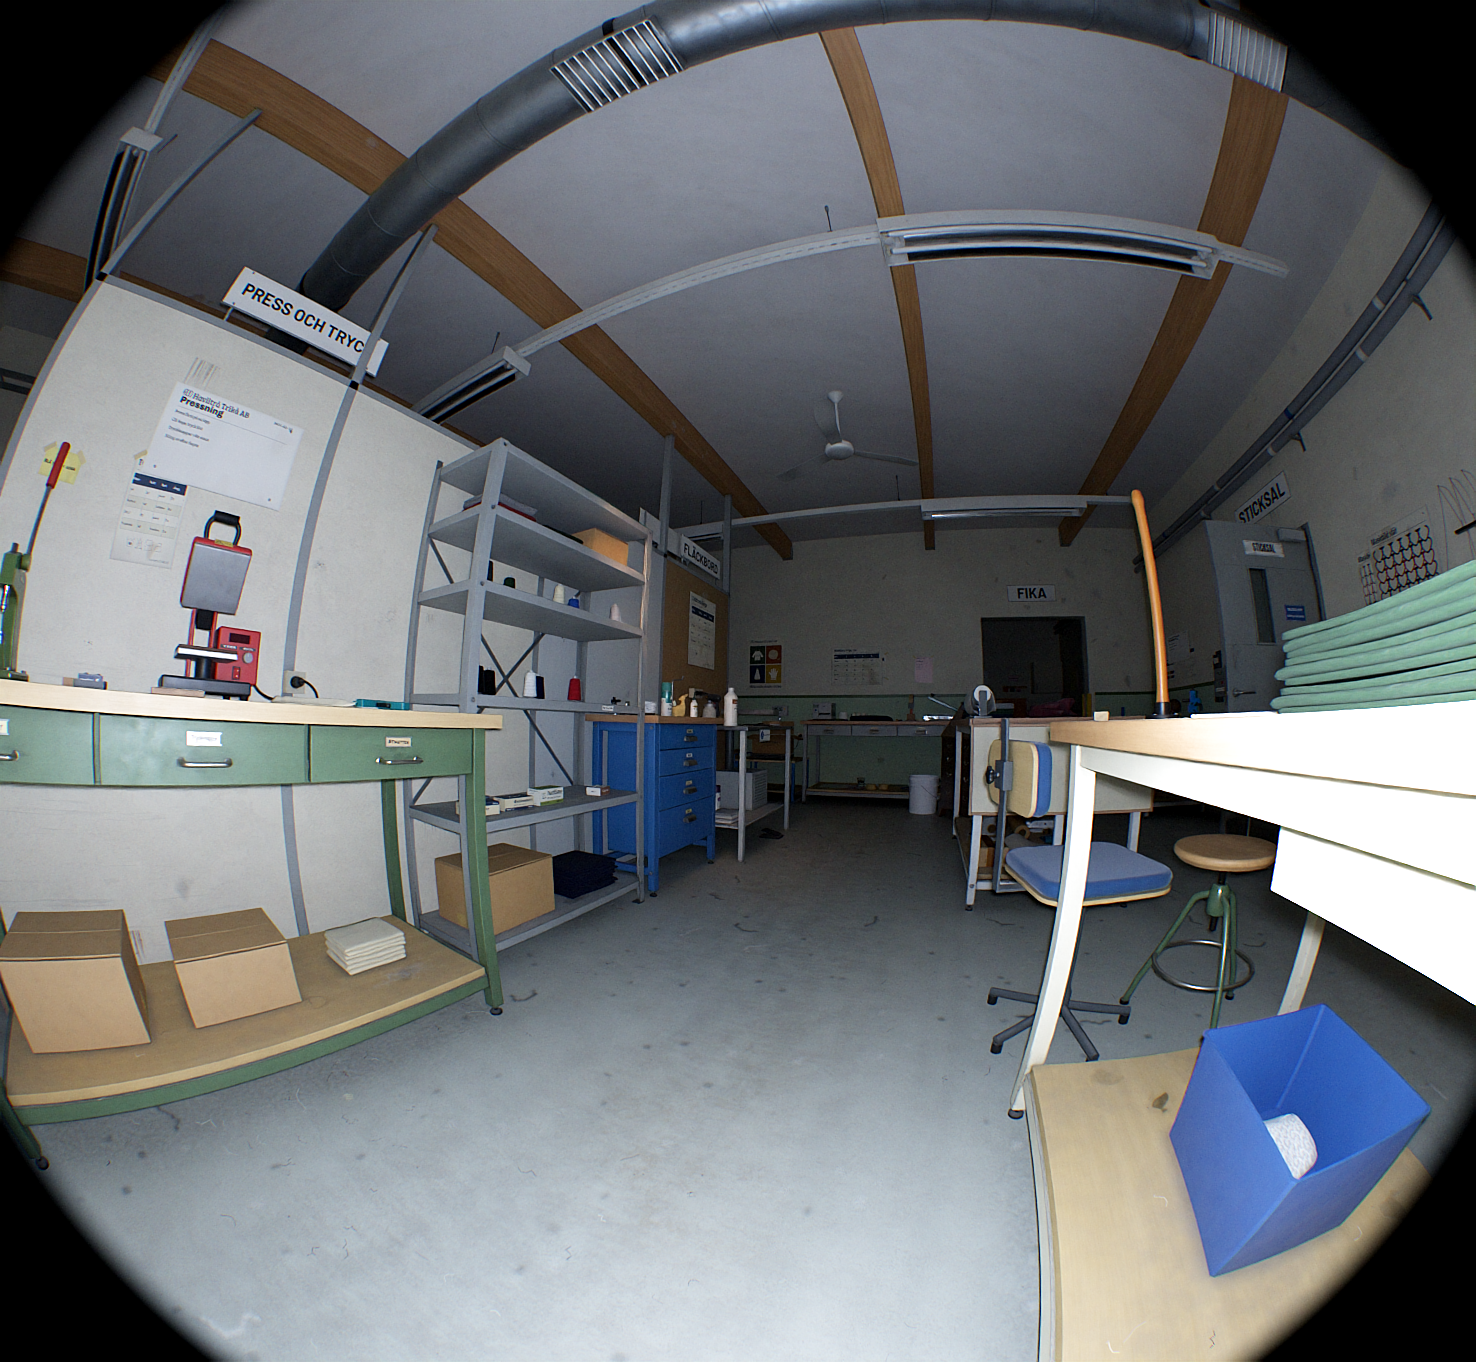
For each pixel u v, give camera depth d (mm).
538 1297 271
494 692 1614
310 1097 522
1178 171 621
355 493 1233
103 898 404
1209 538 1889
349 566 1248
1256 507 2045
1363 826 105
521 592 1525
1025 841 2212
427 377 2531
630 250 1775
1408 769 64
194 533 728
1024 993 1079
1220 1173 174
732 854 3084
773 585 6181
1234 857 718
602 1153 643
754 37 473
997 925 1735
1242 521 2268
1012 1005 1125
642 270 1924
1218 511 2594
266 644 988
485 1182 495
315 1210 257
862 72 664
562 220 1516
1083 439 3039
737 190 1423
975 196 1259
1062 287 1652
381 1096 628
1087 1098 520
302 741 704
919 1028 1096
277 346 818
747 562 6343
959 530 5317
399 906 1299
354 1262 198
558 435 3551
